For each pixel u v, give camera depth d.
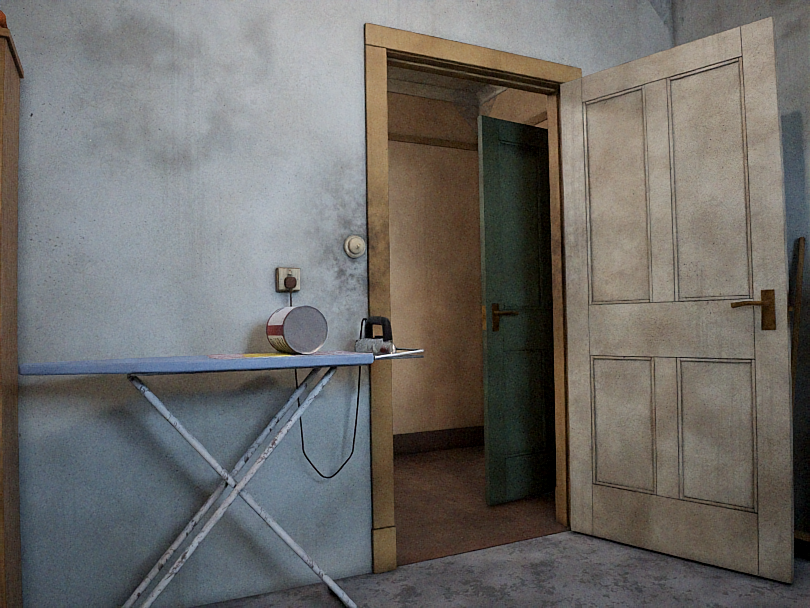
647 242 2.506
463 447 4.704
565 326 2.837
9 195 1.705
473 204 4.833
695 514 2.344
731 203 2.268
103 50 1.995
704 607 1.975
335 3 2.354
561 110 2.788
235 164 2.172
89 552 1.931
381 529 2.343
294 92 2.274
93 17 1.983
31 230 1.891
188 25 2.115
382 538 2.344
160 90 2.070
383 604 2.067
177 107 2.092
